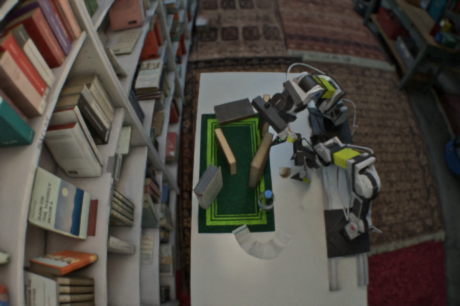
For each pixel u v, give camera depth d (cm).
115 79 79.4
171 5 160.2
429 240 166.1
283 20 275.5
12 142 39.4
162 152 153.7
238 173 116.0
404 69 218.9
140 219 104.7
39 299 39.9
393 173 193.0
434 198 181.8
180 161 198.5
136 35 107.7
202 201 98.0
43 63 42.3
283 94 75.1
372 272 159.7
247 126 126.2
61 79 48.9
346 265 98.0
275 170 117.0
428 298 144.1
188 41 244.4
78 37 54.8
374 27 283.0
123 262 96.4
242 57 245.4
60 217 60.4
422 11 192.5
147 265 122.9
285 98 74.6
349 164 77.6
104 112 81.1
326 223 101.8
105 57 69.9
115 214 86.7
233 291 94.9
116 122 87.8
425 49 173.2
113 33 111.8
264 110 73.3
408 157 199.3
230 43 255.5
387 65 249.4
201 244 103.2
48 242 68.3
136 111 114.9
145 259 123.9
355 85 232.8
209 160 118.7
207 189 93.4
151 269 122.0
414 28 181.4
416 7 194.7
